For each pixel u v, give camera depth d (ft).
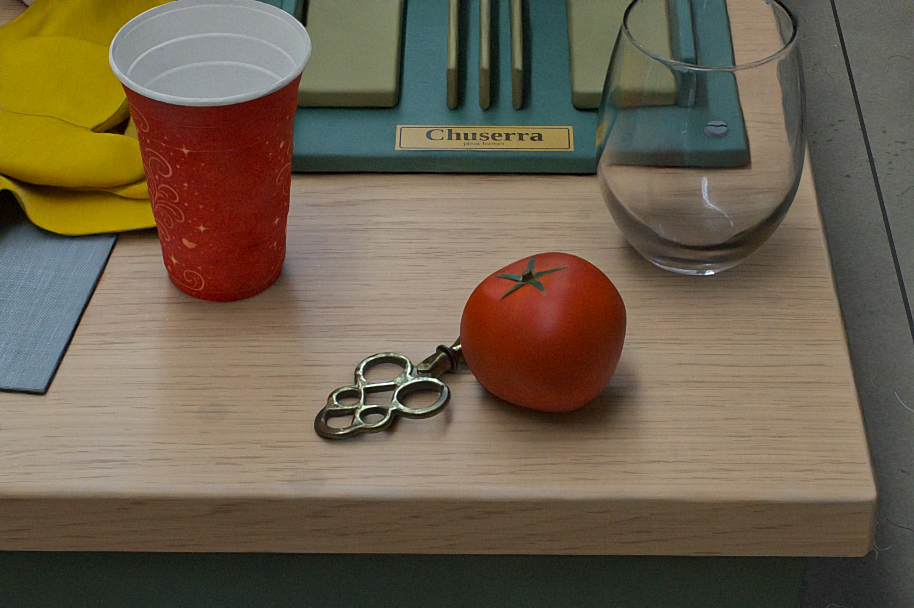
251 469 2.732
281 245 3.001
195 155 2.818
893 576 6.550
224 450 2.760
